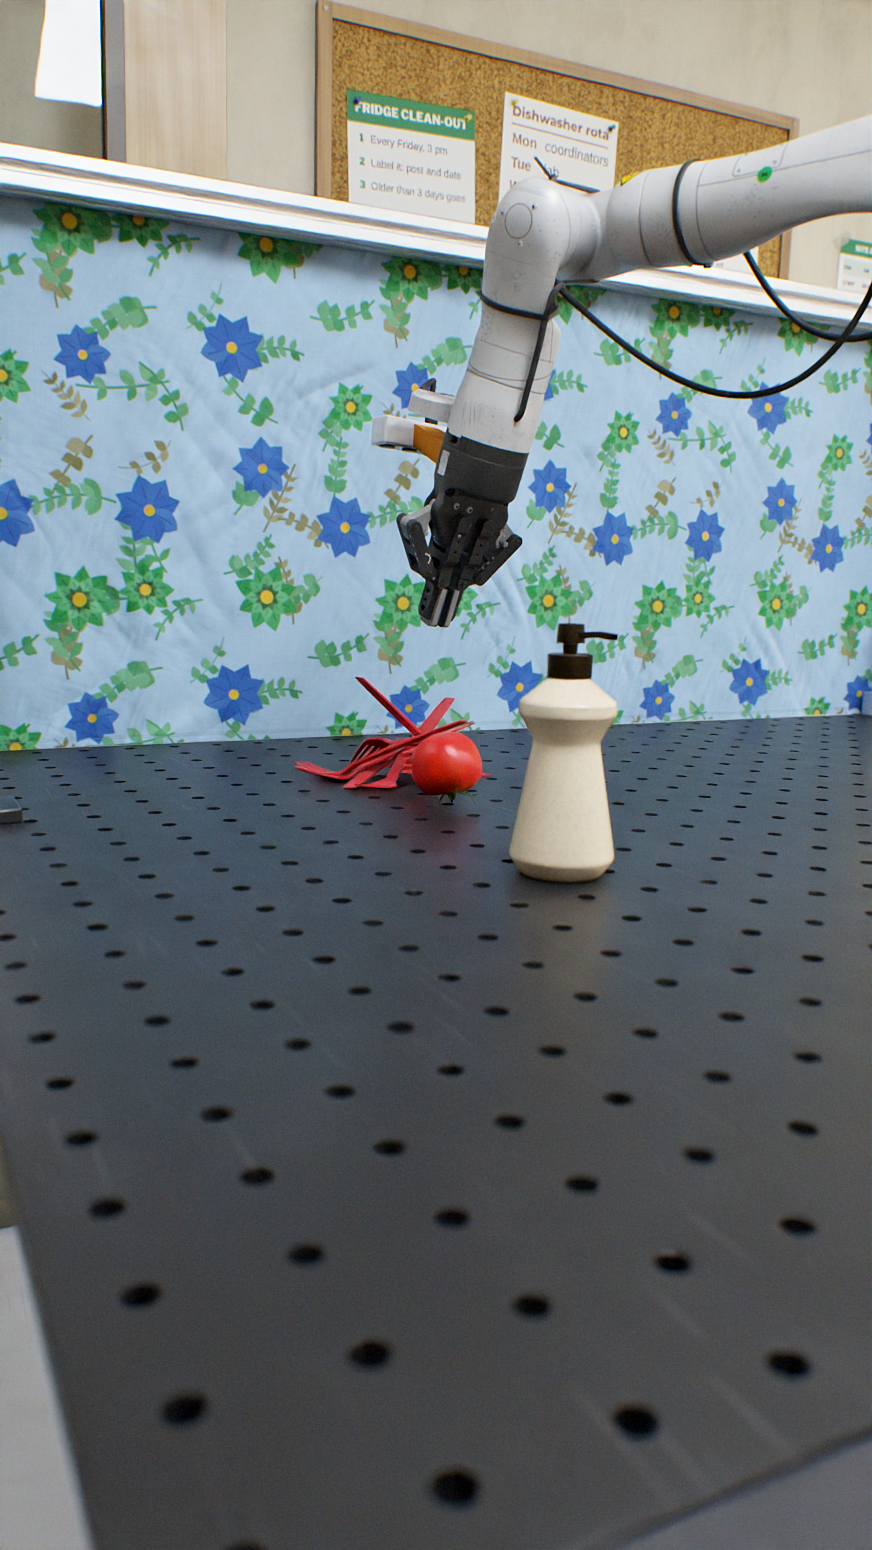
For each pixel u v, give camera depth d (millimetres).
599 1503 260
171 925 672
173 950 628
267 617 1383
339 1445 276
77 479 1265
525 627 1548
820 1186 400
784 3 2028
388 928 677
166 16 1441
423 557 1004
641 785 1161
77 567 1281
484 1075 482
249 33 1654
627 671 1638
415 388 1420
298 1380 298
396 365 1404
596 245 924
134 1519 252
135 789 1073
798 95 2073
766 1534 256
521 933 674
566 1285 341
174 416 1296
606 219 869
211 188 1231
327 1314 324
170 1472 266
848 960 640
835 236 2162
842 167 759
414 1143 423
